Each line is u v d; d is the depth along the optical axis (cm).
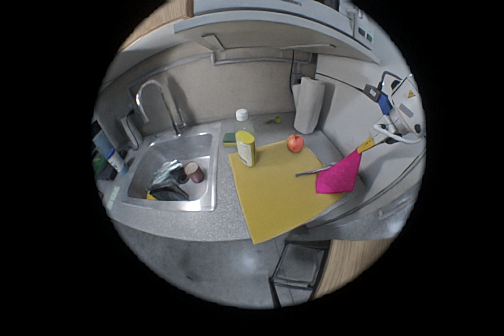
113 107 33.8
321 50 30.8
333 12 9.5
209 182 34.8
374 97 13.0
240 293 36.5
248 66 50.0
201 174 51.5
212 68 46.5
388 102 11.0
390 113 10.1
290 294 33.7
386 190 21.6
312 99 42.4
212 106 60.4
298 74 53.0
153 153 51.8
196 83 49.2
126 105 39.0
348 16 9.3
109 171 26.0
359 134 34.5
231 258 65.4
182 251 61.6
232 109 64.8
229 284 43.5
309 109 45.6
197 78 47.6
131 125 42.2
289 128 58.5
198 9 7.8
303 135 53.8
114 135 45.2
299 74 53.0
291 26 12.0
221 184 34.7
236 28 13.4
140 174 37.6
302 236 80.2
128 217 17.7
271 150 46.1
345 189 27.1
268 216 26.7
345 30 12.2
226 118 67.8
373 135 13.2
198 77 47.5
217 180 35.8
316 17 11.0
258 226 24.6
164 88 44.6
